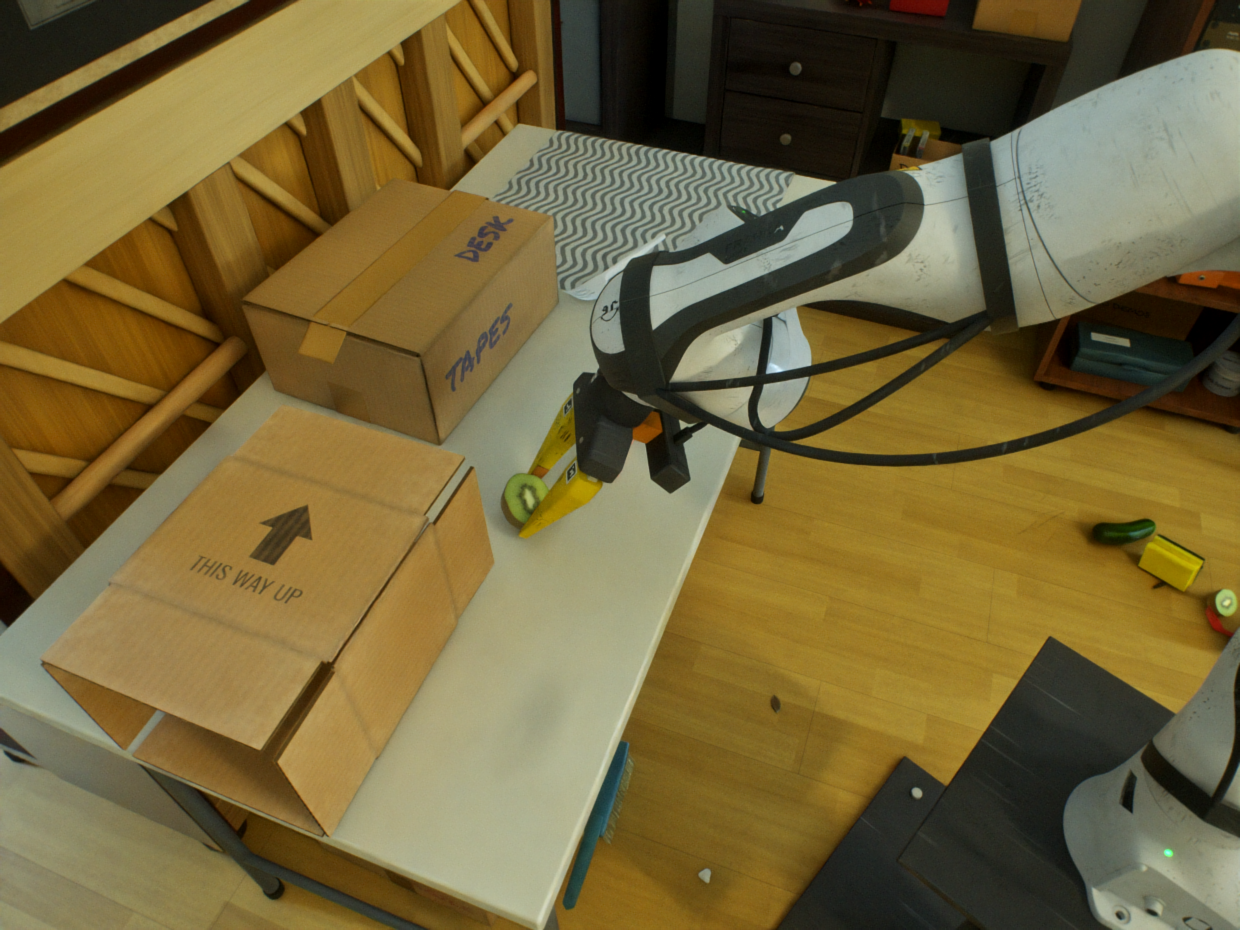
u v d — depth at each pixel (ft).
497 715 2.454
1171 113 1.318
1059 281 1.506
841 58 6.250
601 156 4.714
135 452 3.128
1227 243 1.493
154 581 2.111
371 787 2.304
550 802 2.285
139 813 4.407
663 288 1.880
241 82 3.122
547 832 2.231
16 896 4.320
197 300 3.444
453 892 2.155
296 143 3.745
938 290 1.602
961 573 5.820
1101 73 6.891
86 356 3.017
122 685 1.916
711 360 1.964
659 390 1.907
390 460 2.405
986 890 2.615
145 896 4.338
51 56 2.355
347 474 2.365
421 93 4.327
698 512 2.984
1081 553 5.952
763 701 5.151
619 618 2.684
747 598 5.656
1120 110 1.374
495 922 4.293
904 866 2.684
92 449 3.146
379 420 3.216
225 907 4.313
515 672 2.549
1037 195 1.456
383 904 4.340
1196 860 2.323
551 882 2.147
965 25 5.924
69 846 4.497
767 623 5.527
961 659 5.365
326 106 3.595
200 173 3.056
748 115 6.791
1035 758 2.909
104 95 2.609
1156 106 1.334
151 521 2.918
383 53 3.859
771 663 5.328
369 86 4.117
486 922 4.220
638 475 3.098
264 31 3.159
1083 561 5.904
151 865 4.443
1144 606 5.655
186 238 3.206
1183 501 6.296
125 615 2.042
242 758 2.334
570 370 3.487
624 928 4.284
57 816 4.604
